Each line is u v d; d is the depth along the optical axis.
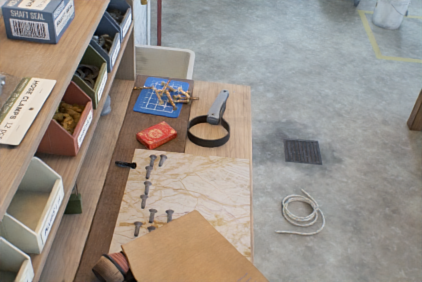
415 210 2.397
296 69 3.311
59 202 0.821
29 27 0.841
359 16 4.047
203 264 1.000
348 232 2.251
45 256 0.762
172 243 1.022
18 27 0.843
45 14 0.824
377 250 2.186
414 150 2.756
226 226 1.089
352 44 3.659
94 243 1.026
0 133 0.657
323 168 2.571
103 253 1.010
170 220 1.075
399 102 3.117
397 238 2.250
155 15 3.729
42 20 0.831
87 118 0.971
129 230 1.056
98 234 1.045
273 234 2.202
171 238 1.030
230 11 3.899
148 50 2.194
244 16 3.853
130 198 1.127
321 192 2.434
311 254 2.136
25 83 0.749
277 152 2.636
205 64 3.254
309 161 2.605
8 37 0.857
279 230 2.223
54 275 0.960
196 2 3.969
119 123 1.336
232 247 1.041
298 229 2.237
